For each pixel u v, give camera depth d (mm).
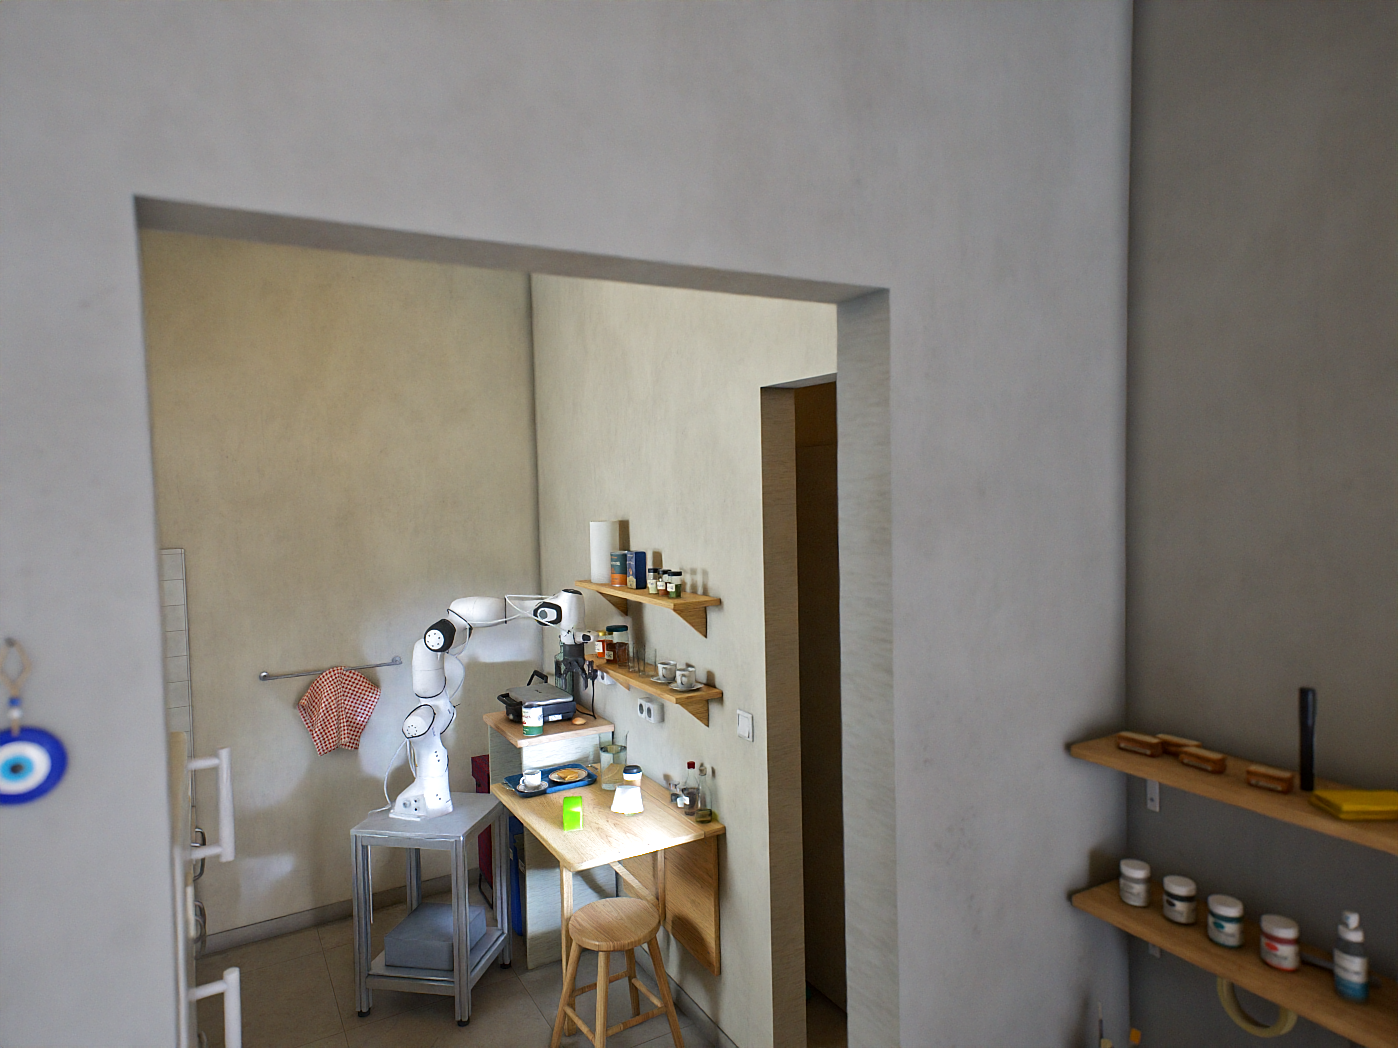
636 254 1044
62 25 772
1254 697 1352
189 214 857
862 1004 1370
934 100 1269
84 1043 805
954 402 1311
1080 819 1486
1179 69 1412
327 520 3700
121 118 793
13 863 774
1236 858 1389
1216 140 1366
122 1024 818
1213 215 1373
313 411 3660
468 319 3963
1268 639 1330
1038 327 1395
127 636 807
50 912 788
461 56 937
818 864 3126
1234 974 1237
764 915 2583
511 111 965
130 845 815
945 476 1307
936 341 1289
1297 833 1311
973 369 1328
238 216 864
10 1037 779
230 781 1440
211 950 3545
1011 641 1390
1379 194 1190
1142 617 1502
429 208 925
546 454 4021
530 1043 2905
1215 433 1383
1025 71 1358
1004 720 1388
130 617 808
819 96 1169
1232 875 1396
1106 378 1482
